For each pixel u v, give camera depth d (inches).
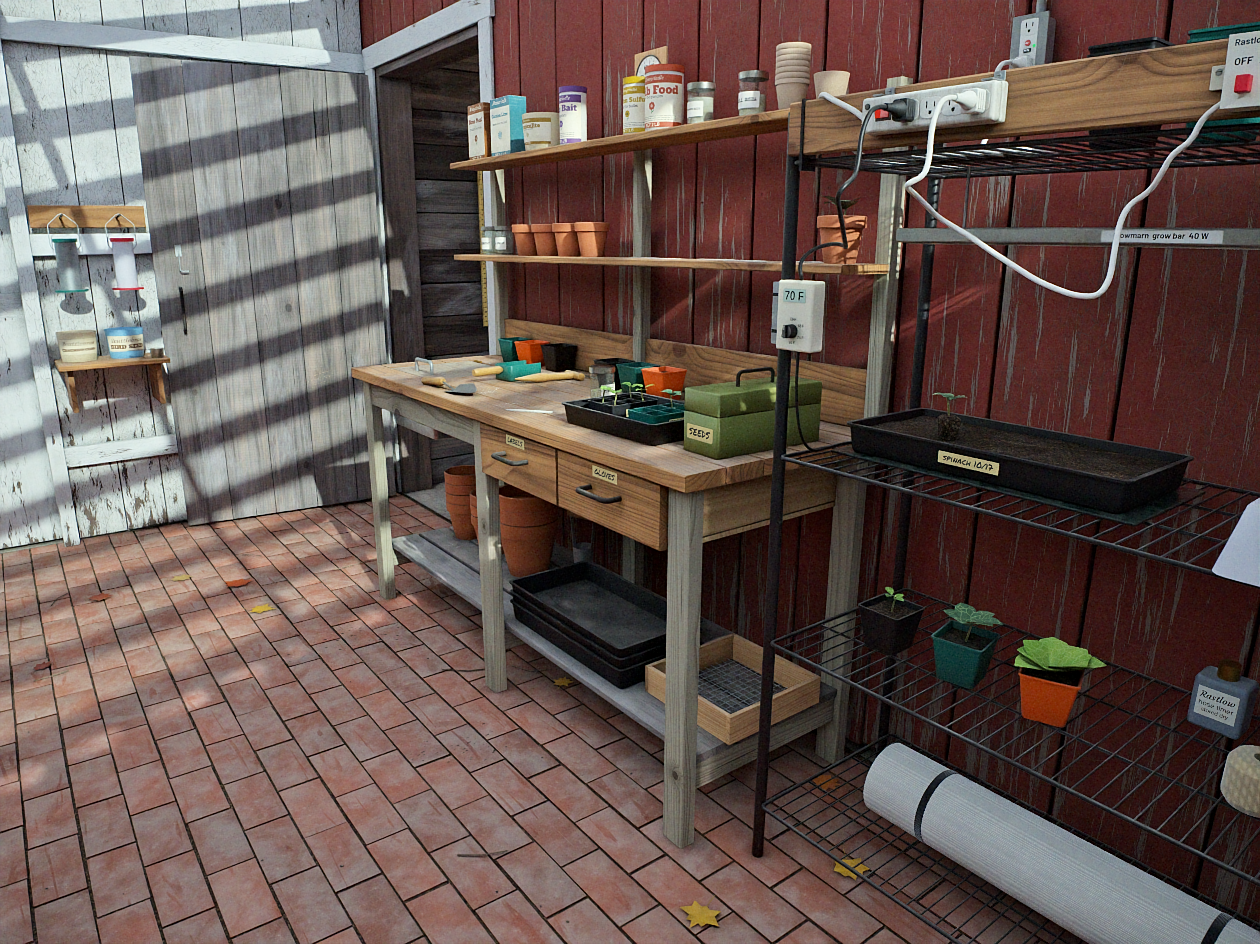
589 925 63.98
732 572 97.49
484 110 112.20
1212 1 51.75
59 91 131.08
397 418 116.76
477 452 91.44
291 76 144.86
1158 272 57.04
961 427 62.65
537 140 101.71
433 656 106.31
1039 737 69.71
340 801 78.26
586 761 84.74
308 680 100.15
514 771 83.04
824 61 76.50
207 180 141.90
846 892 67.42
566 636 88.07
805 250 81.61
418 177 165.71
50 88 130.28
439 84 164.09
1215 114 36.09
